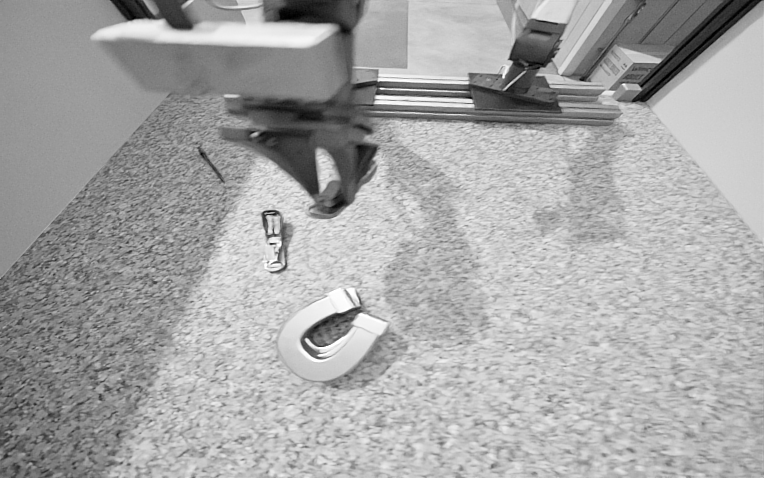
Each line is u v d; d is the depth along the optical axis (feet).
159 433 0.966
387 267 1.350
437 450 0.961
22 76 1.296
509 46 7.770
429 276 1.330
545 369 1.114
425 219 1.521
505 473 0.931
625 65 5.626
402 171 1.726
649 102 2.213
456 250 1.415
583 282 1.333
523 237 1.471
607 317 1.240
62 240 1.386
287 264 1.345
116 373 1.066
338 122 0.499
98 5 1.600
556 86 2.108
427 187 1.655
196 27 0.334
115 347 1.117
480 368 1.110
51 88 1.408
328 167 1.728
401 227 1.486
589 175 1.750
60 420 0.979
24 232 1.339
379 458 0.944
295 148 0.697
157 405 1.012
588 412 1.035
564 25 1.498
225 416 0.999
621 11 5.551
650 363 1.137
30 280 1.265
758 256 1.443
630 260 1.409
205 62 0.335
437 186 1.662
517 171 1.753
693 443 0.991
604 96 2.280
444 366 1.110
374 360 1.116
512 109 1.888
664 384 1.095
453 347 1.152
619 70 5.769
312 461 0.935
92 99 1.601
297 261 1.356
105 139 1.687
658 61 5.483
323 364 0.936
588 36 5.996
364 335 0.959
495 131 1.978
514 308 1.252
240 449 0.948
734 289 1.334
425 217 1.528
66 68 1.466
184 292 1.253
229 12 3.515
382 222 1.502
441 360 1.122
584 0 6.220
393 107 1.949
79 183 1.562
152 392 1.034
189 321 1.182
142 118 1.924
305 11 0.471
